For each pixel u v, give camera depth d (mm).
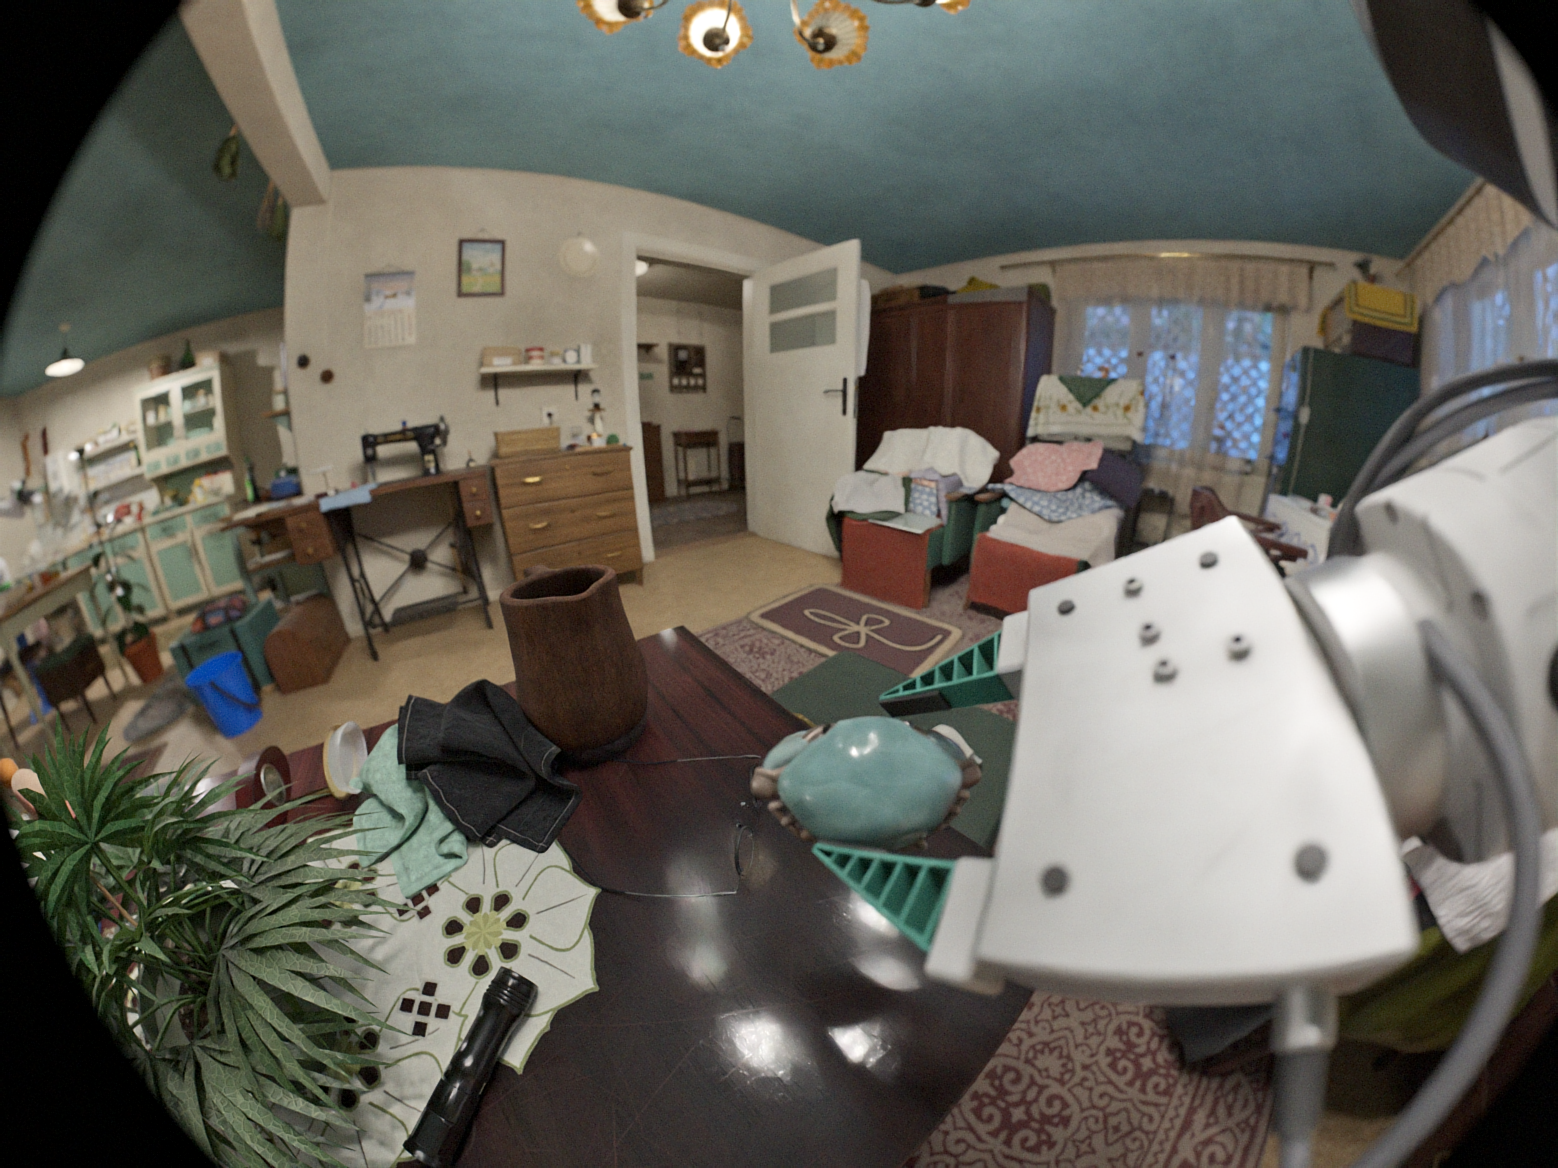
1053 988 61
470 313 1523
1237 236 1522
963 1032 155
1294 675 56
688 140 1429
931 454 2287
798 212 2279
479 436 1747
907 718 677
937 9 679
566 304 1845
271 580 1396
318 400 1118
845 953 207
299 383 1024
